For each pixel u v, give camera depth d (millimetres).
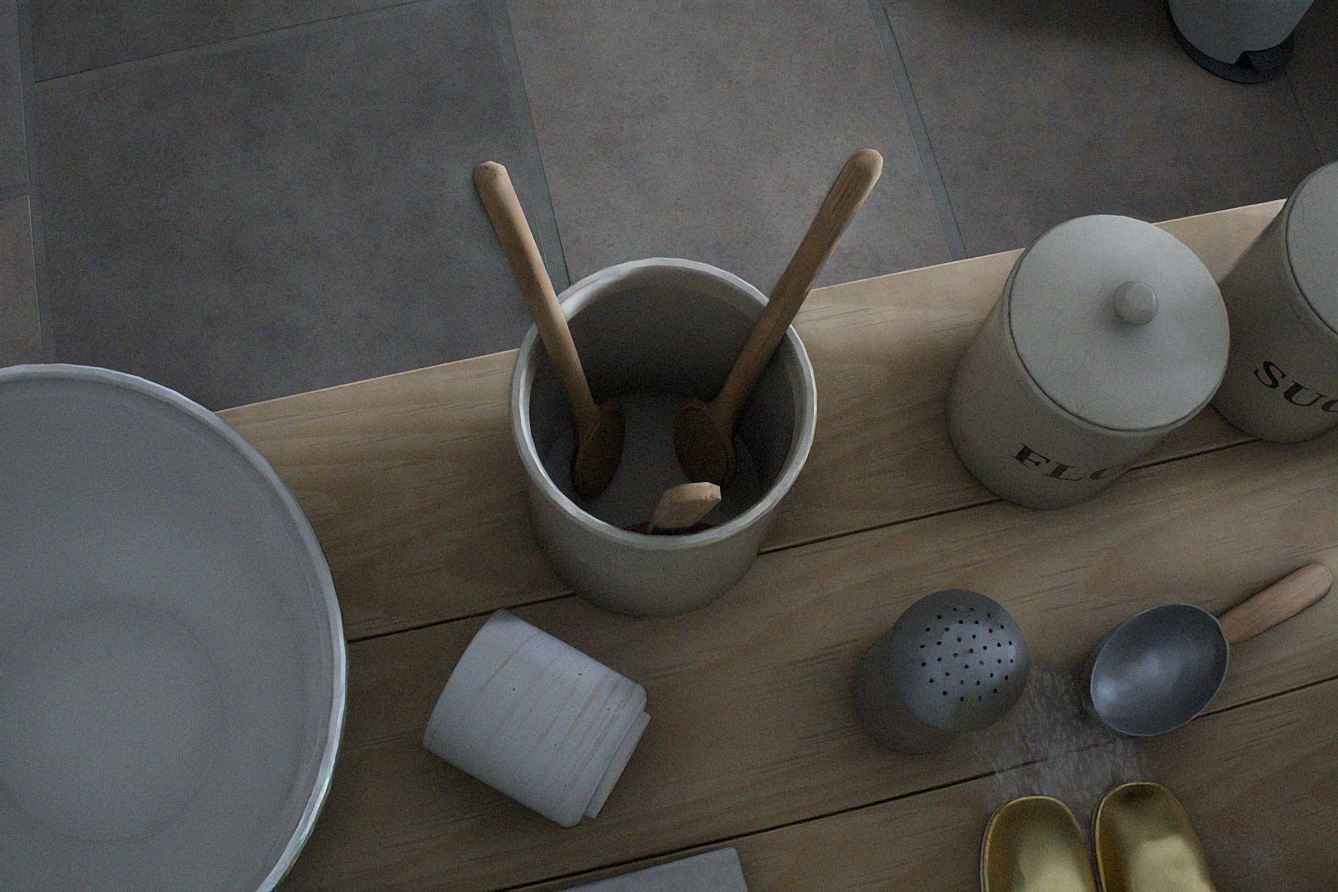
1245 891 780
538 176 1861
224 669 785
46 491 771
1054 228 731
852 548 831
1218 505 845
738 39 1927
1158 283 718
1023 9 1959
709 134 1884
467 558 822
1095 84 1929
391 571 818
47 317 1784
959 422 825
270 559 743
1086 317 710
